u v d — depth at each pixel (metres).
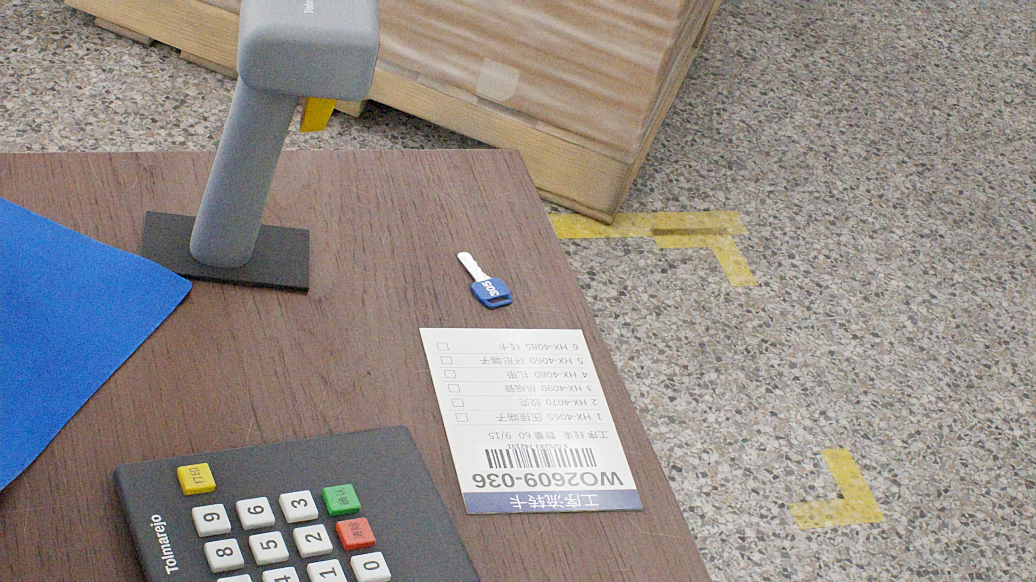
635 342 2.298
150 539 0.914
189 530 0.924
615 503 1.028
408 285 1.130
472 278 1.148
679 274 2.422
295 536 0.933
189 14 2.472
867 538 2.129
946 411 2.336
